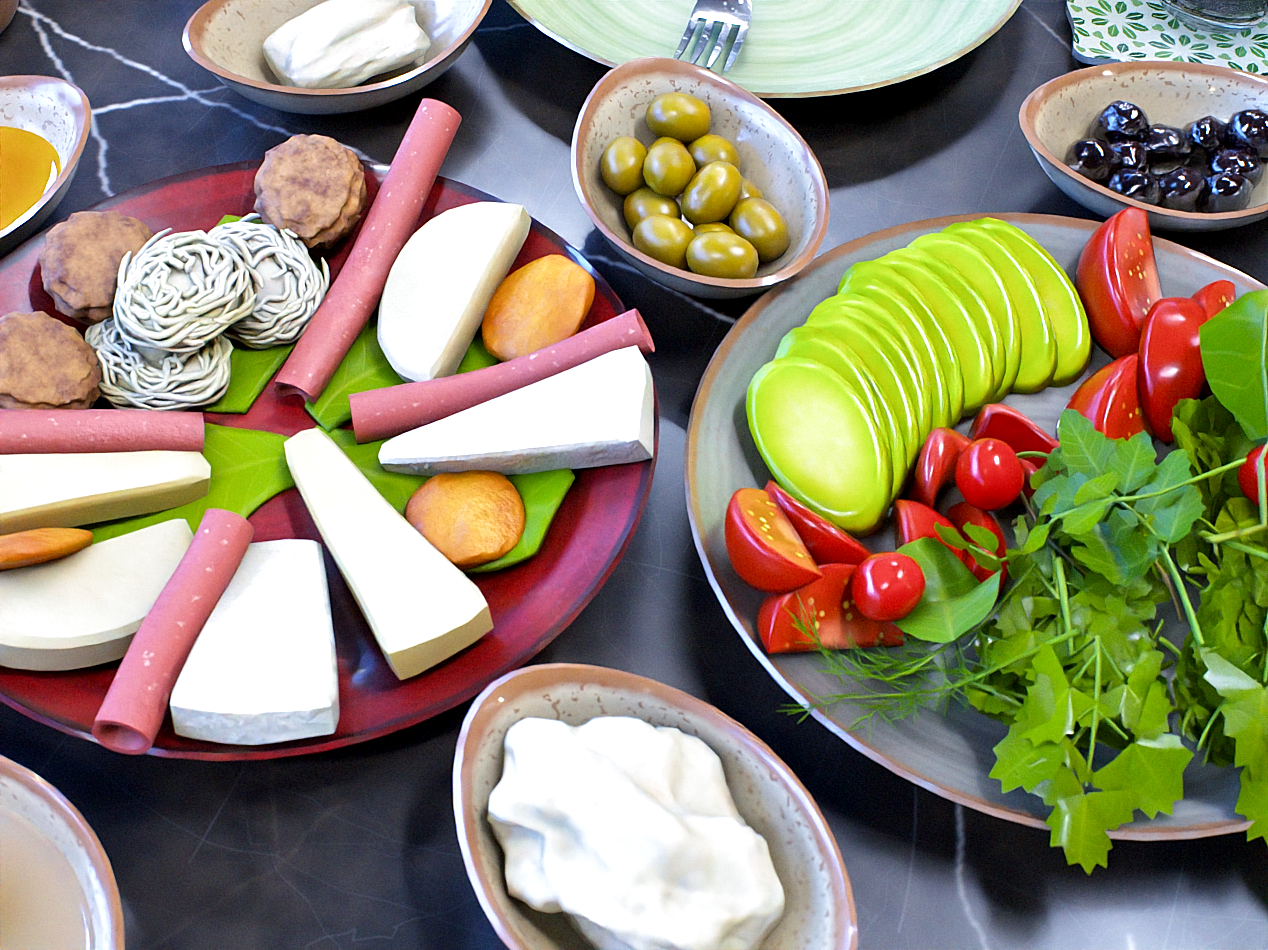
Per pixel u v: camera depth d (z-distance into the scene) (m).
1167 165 0.588
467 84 0.624
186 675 0.422
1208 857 0.439
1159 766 0.418
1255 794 0.416
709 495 0.478
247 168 0.554
